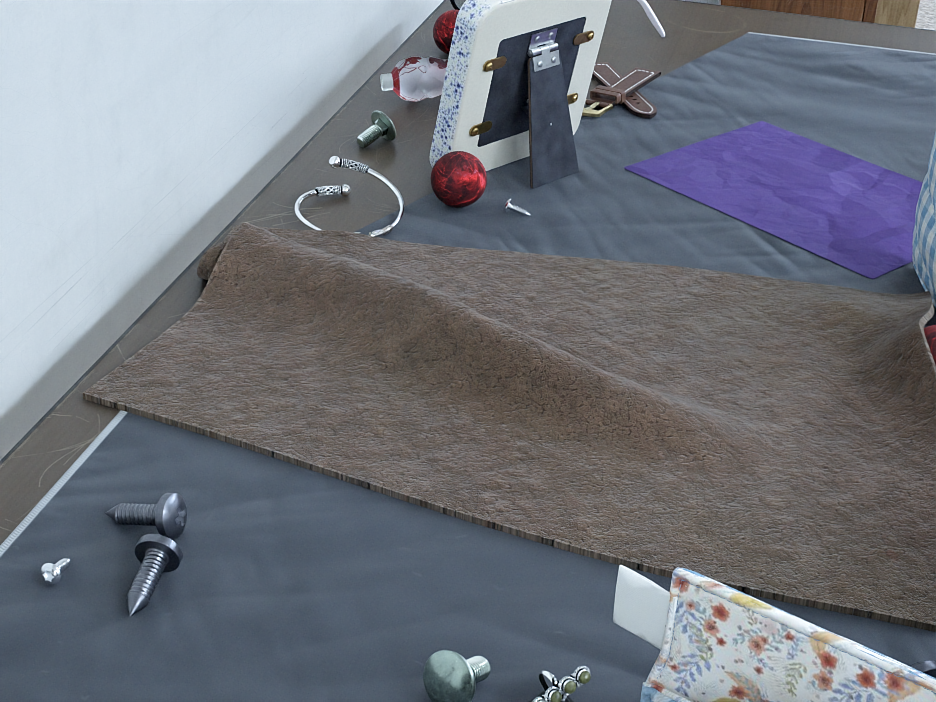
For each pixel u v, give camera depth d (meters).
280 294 0.853
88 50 0.856
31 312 0.841
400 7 1.425
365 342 0.821
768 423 0.778
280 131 1.171
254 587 0.657
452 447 0.749
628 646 0.633
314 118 1.241
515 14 0.974
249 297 0.858
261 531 0.691
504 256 0.931
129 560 0.670
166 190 0.986
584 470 0.736
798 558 0.682
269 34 1.117
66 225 0.864
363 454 0.741
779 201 1.025
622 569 0.415
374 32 1.360
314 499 0.714
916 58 1.290
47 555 0.670
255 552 0.678
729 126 1.141
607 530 0.695
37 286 0.843
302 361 0.814
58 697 0.595
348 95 1.317
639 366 0.823
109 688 0.600
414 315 0.812
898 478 0.739
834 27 1.356
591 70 1.069
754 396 0.801
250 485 0.721
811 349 0.846
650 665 0.623
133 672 0.608
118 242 0.931
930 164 0.886
